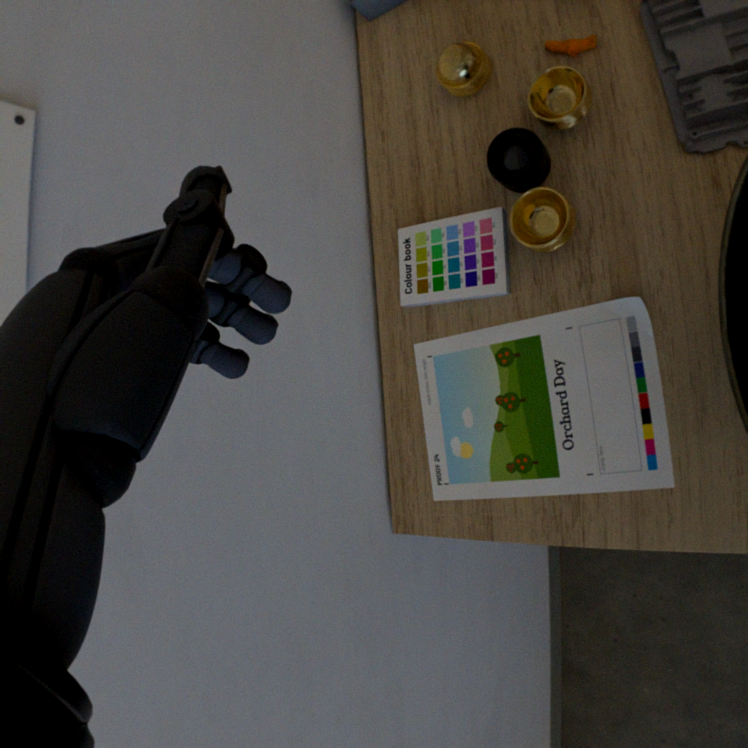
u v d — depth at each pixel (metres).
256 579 0.517
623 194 0.527
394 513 0.710
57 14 0.364
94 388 0.086
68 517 0.077
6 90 0.333
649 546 0.519
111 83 0.409
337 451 0.642
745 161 0.226
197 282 0.110
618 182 0.530
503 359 0.615
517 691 1.116
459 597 0.891
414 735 0.741
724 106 0.431
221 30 0.519
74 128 0.382
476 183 0.629
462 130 0.638
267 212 0.568
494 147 0.561
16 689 0.056
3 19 0.326
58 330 0.092
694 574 1.216
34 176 0.355
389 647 0.703
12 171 0.334
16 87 0.340
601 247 0.544
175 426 0.454
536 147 0.529
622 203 0.529
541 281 0.586
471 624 0.927
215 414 0.492
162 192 0.454
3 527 0.070
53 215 0.368
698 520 0.490
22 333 0.090
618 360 0.537
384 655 0.691
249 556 0.512
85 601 0.078
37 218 0.357
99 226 0.401
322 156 0.658
